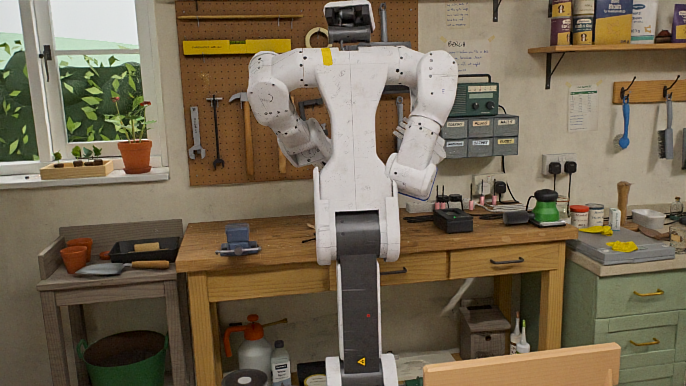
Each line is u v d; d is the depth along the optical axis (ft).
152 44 7.610
